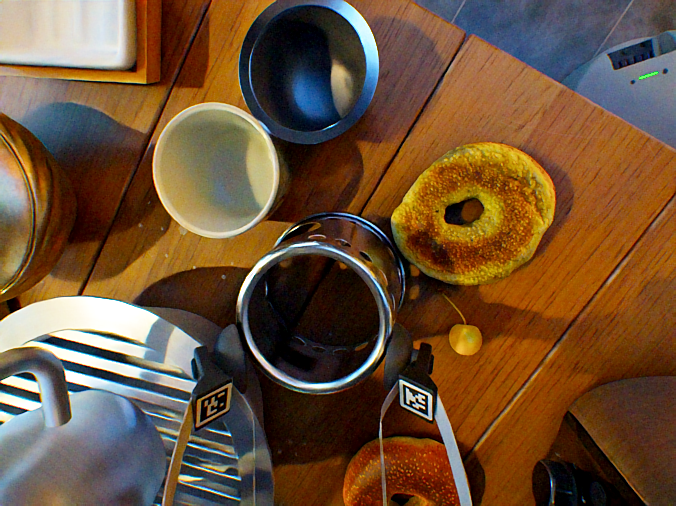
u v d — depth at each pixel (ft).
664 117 2.475
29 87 1.002
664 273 0.852
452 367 0.959
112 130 0.988
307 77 0.888
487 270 0.817
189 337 0.745
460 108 0.858
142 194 1.005
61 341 0.966
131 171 1.000
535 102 0.834
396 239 0.860
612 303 0.878
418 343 0.962
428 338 0.956
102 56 0.799
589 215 0.855
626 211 0.843
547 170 0.853
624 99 2.491
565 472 0.814
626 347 0.890
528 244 0.785
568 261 0.878
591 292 0.881
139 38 0.816
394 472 0.920
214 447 1.086
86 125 0.996
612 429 0.752
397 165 0.898
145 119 0.970
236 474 1.043
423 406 0.601
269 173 0.916
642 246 0.850
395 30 0.851
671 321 0.866
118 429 0.705
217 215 0.881
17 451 0.591
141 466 0.703
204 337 0.855
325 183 0.930
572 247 0.871
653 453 0.663
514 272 0.899
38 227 0.815
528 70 0.826
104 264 1.056
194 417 0.561
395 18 0.847
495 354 0.937
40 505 0.545
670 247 0.842
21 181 0.787
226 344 0.659
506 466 0.981
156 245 1.023
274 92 0.850
